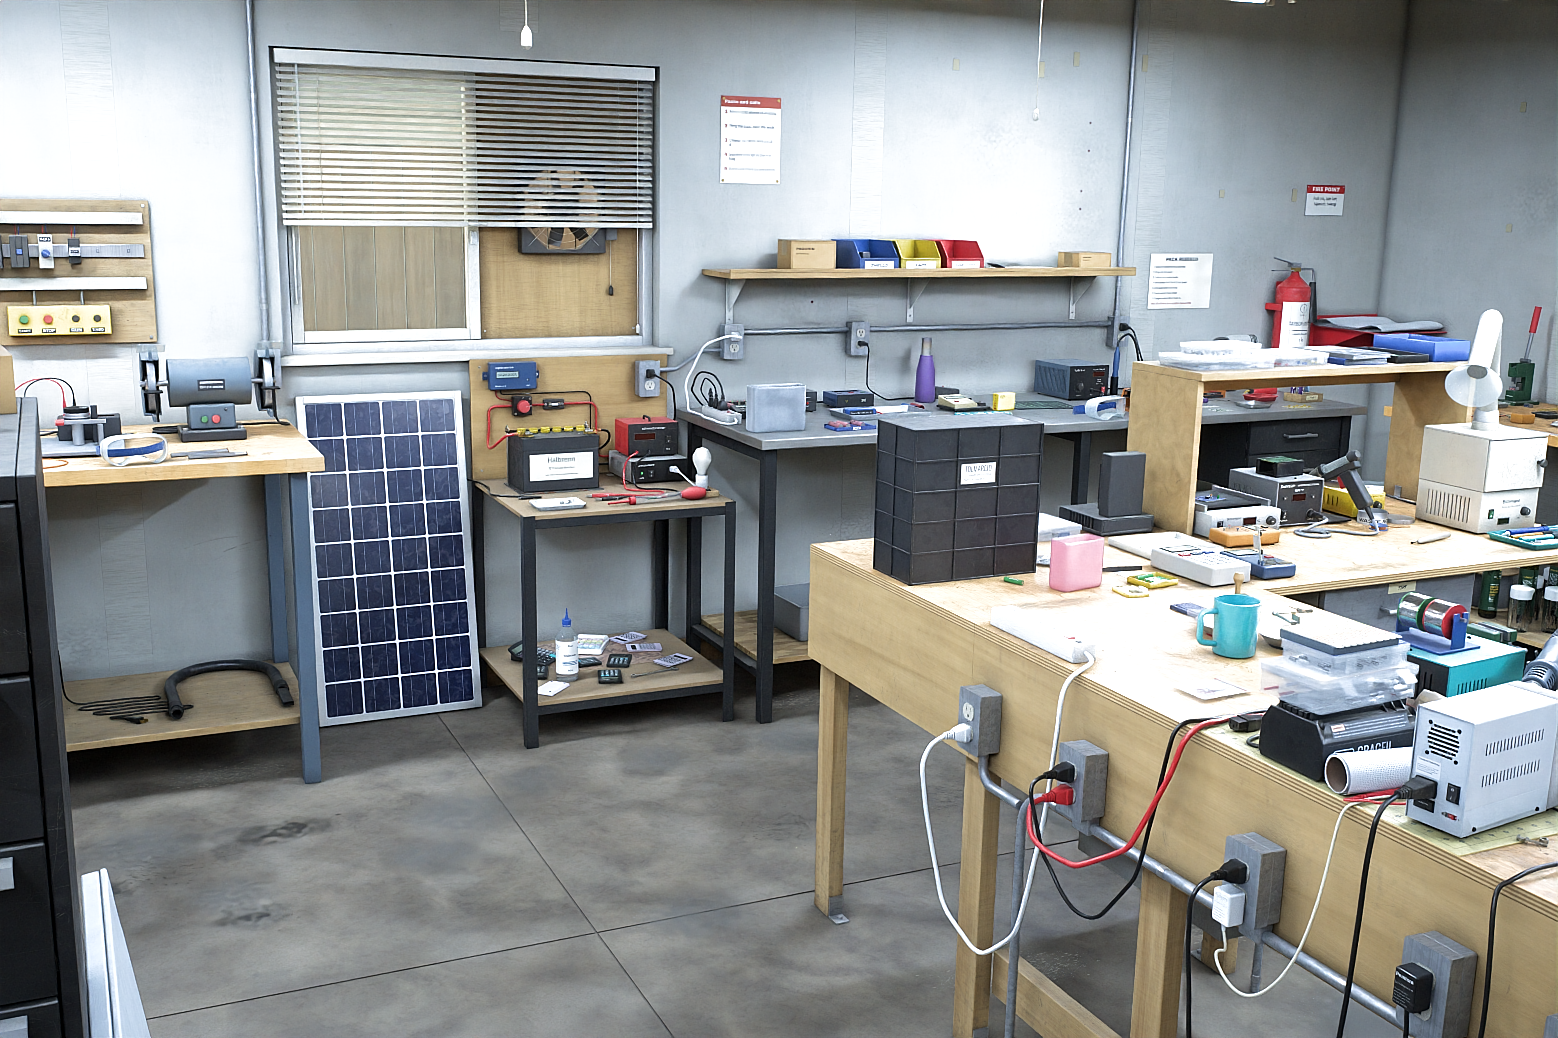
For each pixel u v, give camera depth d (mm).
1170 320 5987
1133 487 3563
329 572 4677
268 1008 3096
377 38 4545
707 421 4917
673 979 3240
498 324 4972
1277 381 3875
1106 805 2494
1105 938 3455
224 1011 3081
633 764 4433
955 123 5415
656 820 4047
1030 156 5571
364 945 3357
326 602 4675
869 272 5120
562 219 4909
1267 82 5954
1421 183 6183
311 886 3631
